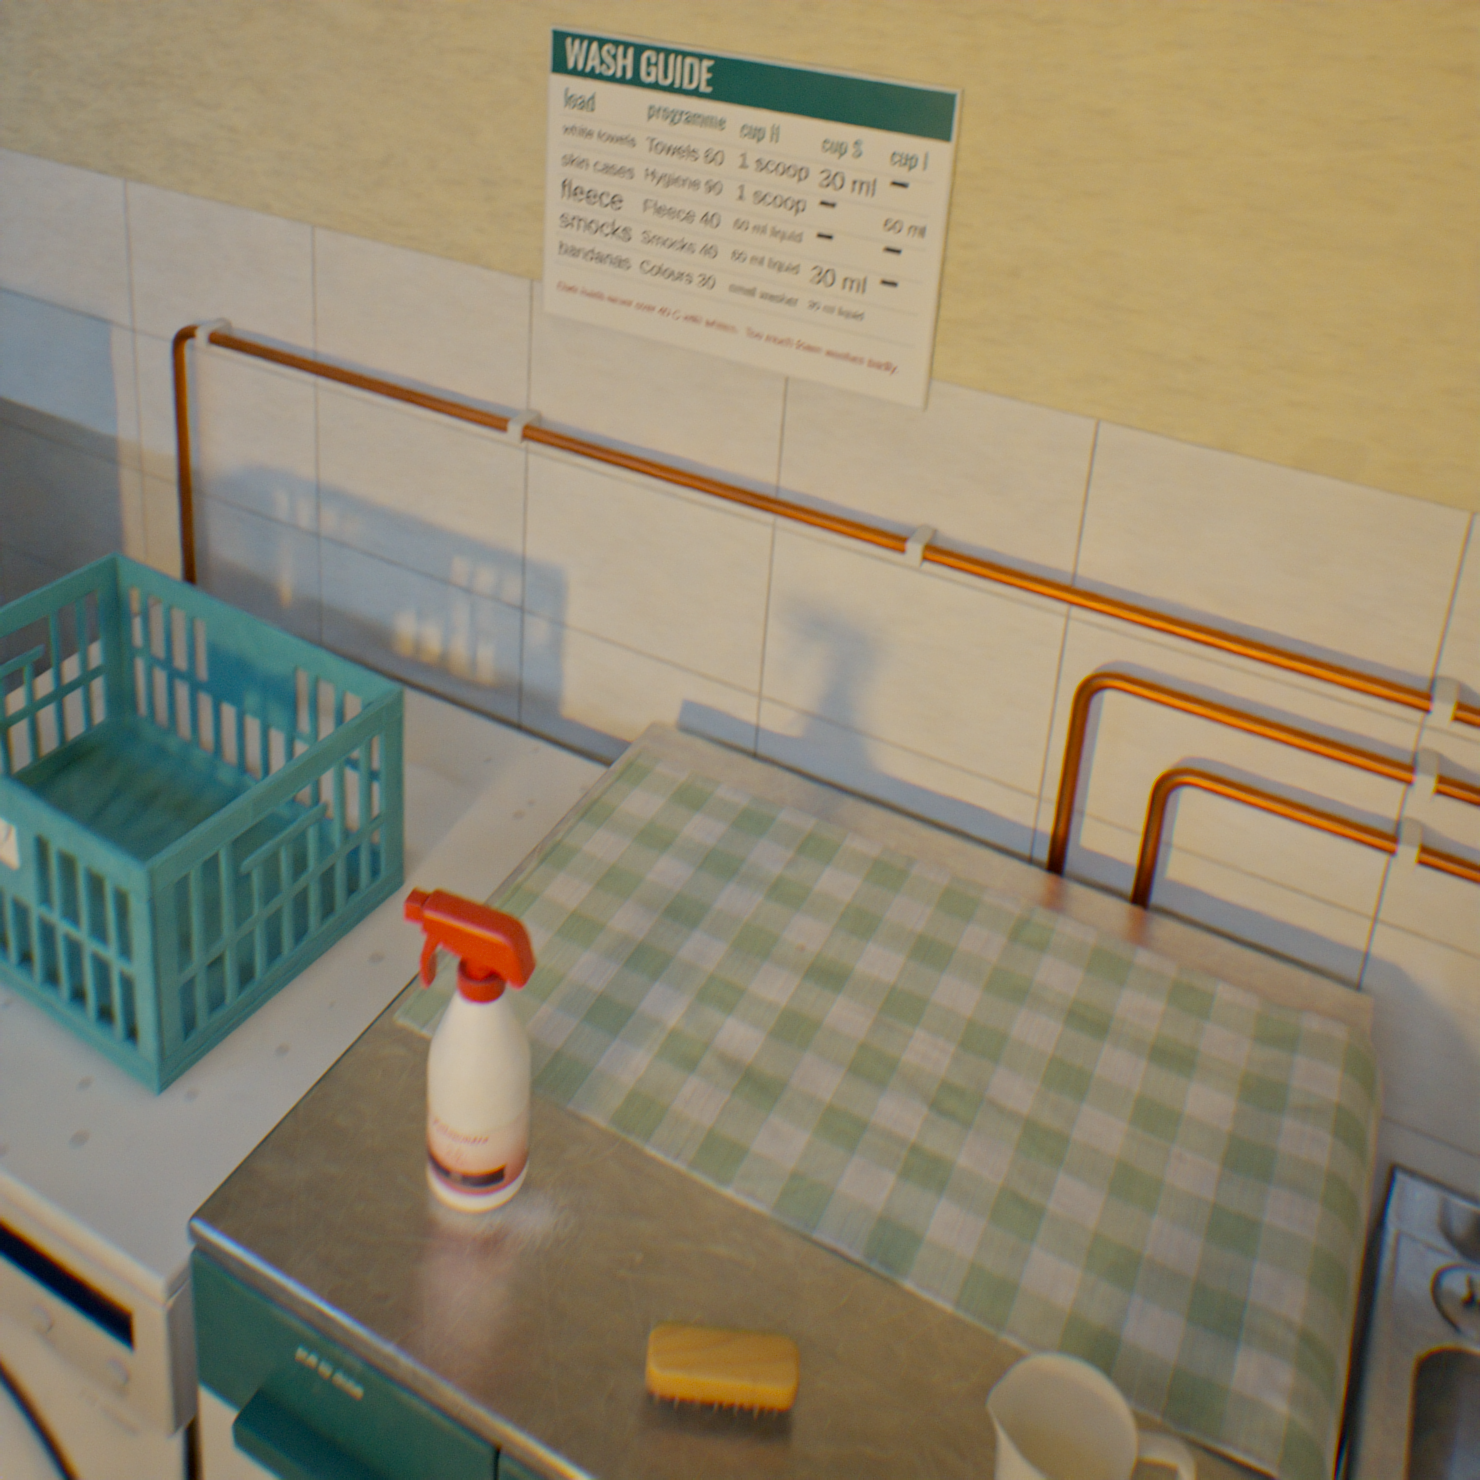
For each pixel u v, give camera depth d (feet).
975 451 4.752
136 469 6.736
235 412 6.336
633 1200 3.610
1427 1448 4.440
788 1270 3.465
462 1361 3.240
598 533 5.562
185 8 5.903
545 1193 3.616
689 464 5.290
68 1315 3.877
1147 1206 3.655
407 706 5.781
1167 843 4.769
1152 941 4.470
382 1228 3.514
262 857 4.286
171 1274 3.667
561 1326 3.320
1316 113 4.031
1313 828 4.392
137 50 6.086
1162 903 4.830
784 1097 3.895
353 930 4.715
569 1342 3.289
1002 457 4.713
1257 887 4.660
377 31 5.477
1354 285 4.092
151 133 6.165
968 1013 4.176
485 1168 3.515
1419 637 4.240
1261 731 4.392
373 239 5.733
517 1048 3.501
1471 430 4.041
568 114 5.145
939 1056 4.035
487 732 5.658
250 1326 3.475
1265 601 4.426
